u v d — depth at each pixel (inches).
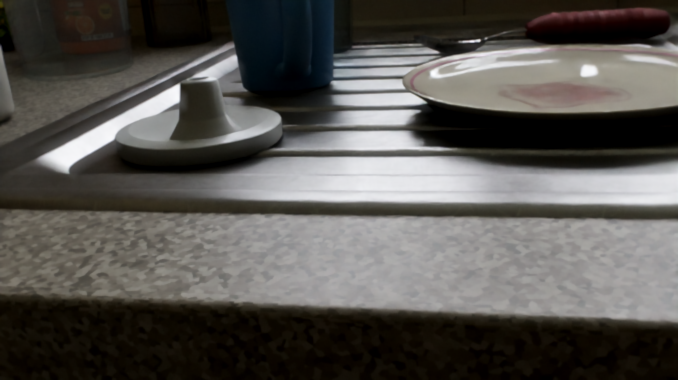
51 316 8.44
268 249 9.26
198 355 8.20
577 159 12.28
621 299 7.45
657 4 27.60
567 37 22.47
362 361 7.78
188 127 13.37
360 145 13.99
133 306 8.17
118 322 8.27
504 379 7.49
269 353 7.99
